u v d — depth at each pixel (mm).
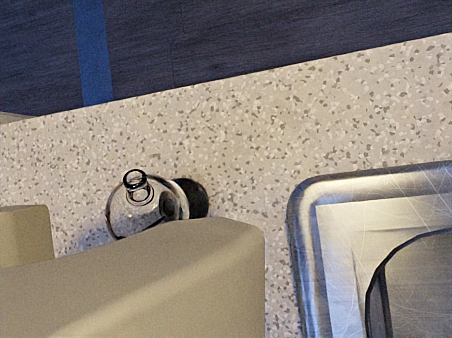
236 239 101
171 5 1270
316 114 239
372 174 226
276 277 246
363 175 227
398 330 371
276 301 245
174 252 84
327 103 237
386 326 371
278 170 246
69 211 292
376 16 1083
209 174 259
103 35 1346
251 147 251
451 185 214
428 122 220
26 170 304
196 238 97
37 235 143
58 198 295
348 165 233
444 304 360
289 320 243
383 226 225
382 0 1079
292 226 239
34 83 1432
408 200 221
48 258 152
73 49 1382
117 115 281
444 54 218
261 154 249
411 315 368
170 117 268
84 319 58
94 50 1356
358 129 232
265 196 248
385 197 224
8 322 58
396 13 1068
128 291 66
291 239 241
